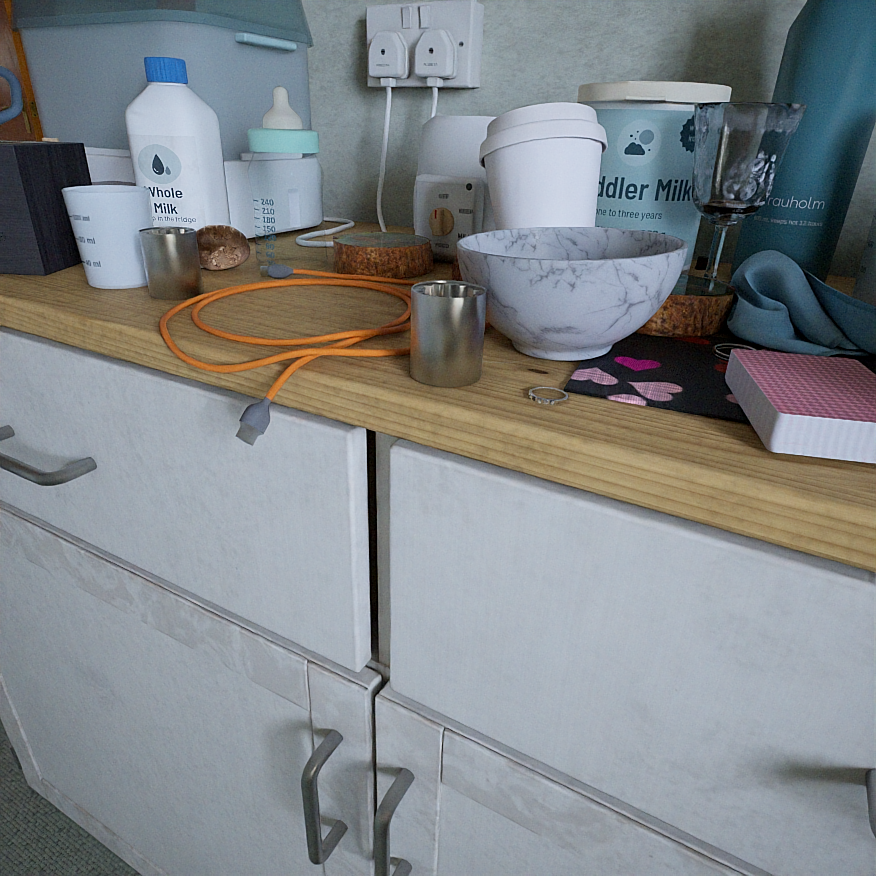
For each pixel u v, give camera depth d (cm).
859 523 23.2
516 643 34.1
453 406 30.6
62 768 84.4
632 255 40.0
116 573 53.3
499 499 30.8
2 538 62.5
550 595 31.6
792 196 52.5
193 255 46.5
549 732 35.5
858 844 28.5
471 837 43.4
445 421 30.6
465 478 31.4
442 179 58.2
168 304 45.6
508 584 32.7
